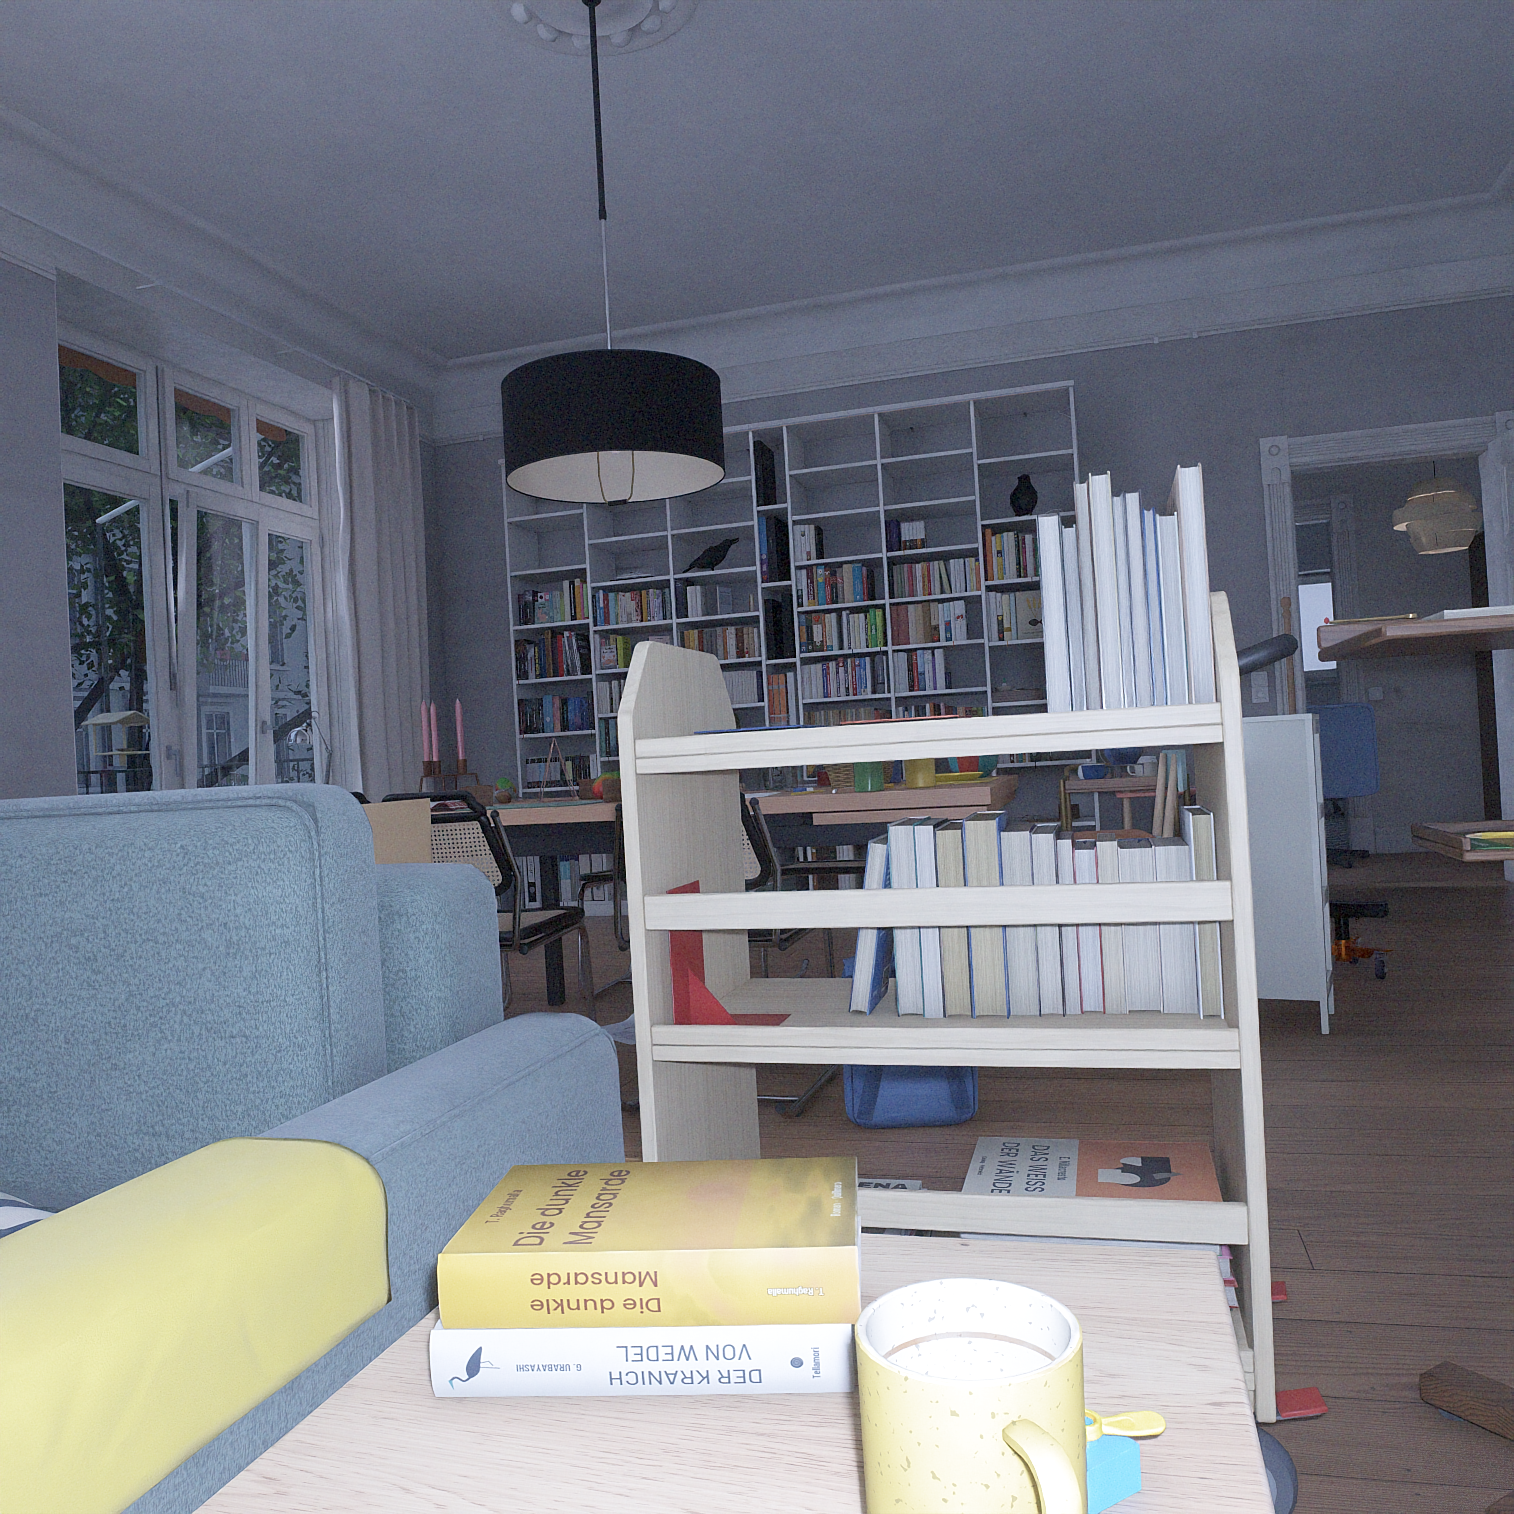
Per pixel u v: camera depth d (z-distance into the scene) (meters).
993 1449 0.385
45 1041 1.092
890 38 4.157
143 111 4.307
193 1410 0.626
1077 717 1.198
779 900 1.288
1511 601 5.707
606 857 6.805
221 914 1.037
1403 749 7.619
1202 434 6.260
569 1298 0.566
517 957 5.435
